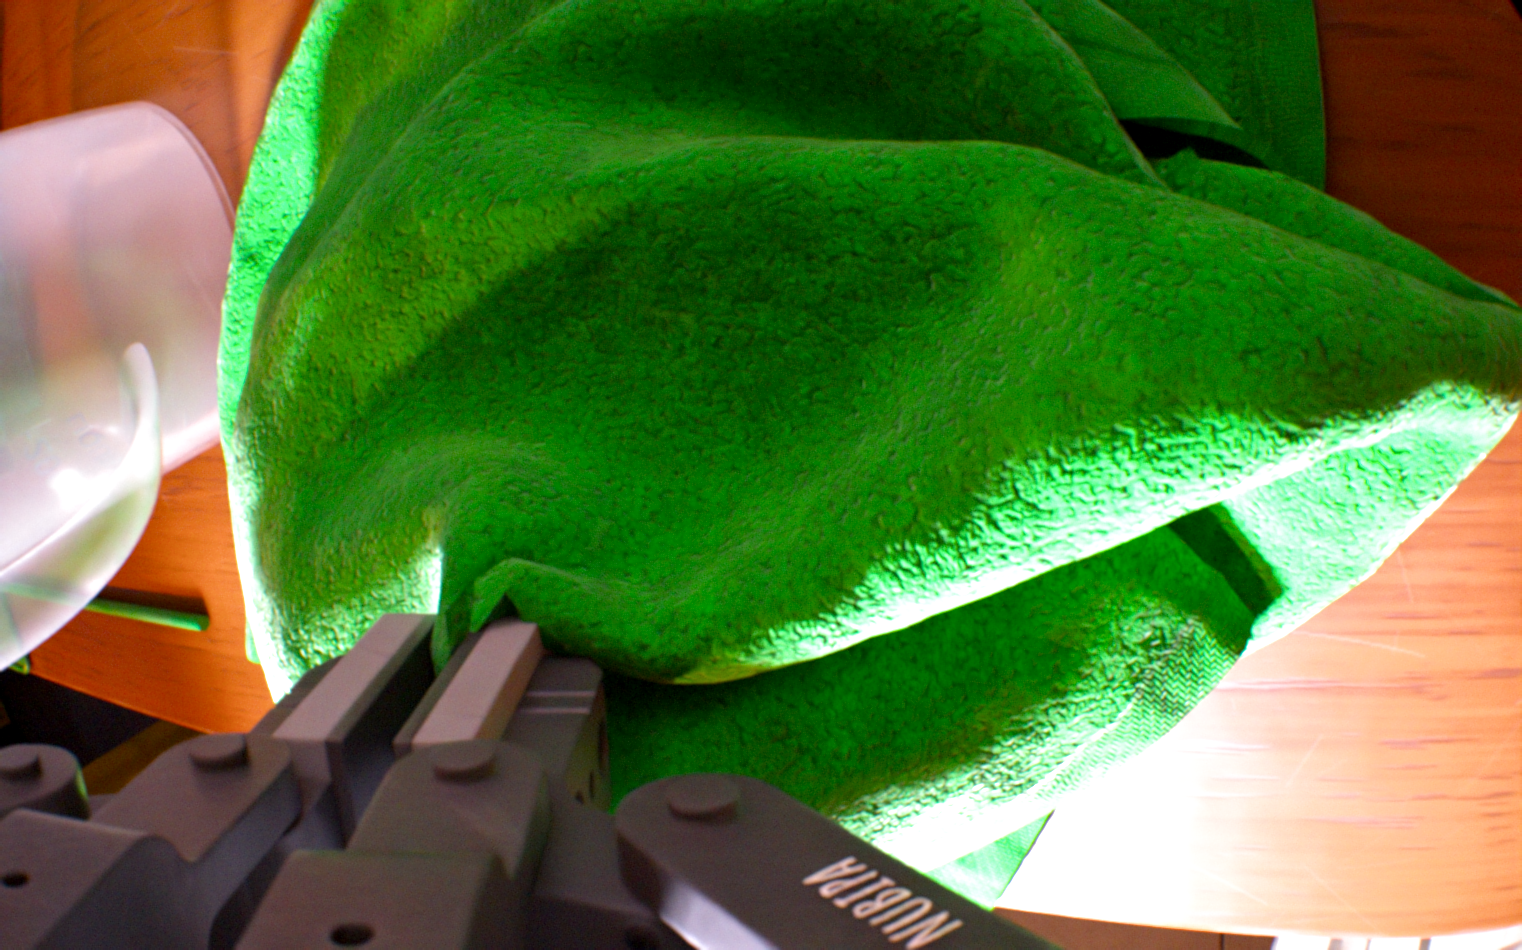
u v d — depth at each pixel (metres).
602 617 0.123
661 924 0.076
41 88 0.280
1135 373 0.102
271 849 0.085
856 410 0.127
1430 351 0.097
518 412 0.142
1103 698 0.145
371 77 0.197
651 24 0.136
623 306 0.135
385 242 0.140
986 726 0.143
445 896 0.061
